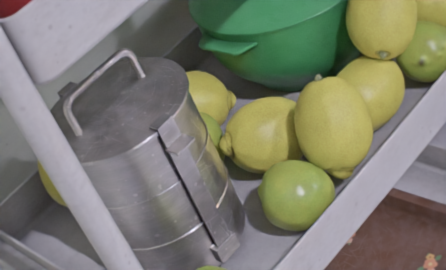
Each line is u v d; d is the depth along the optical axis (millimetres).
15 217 984
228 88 1073
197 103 973
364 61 902
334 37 938
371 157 895
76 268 921
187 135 752
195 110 798
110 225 612
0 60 520
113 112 777
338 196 796
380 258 1211
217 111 984
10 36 531
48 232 982
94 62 1068
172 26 1141
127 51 787
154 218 787
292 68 954
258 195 910
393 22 870
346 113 819
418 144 868
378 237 1242
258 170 898
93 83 831
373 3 874
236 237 834
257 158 884
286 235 853
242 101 1043
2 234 926
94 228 604
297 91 1021
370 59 903
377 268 1199
